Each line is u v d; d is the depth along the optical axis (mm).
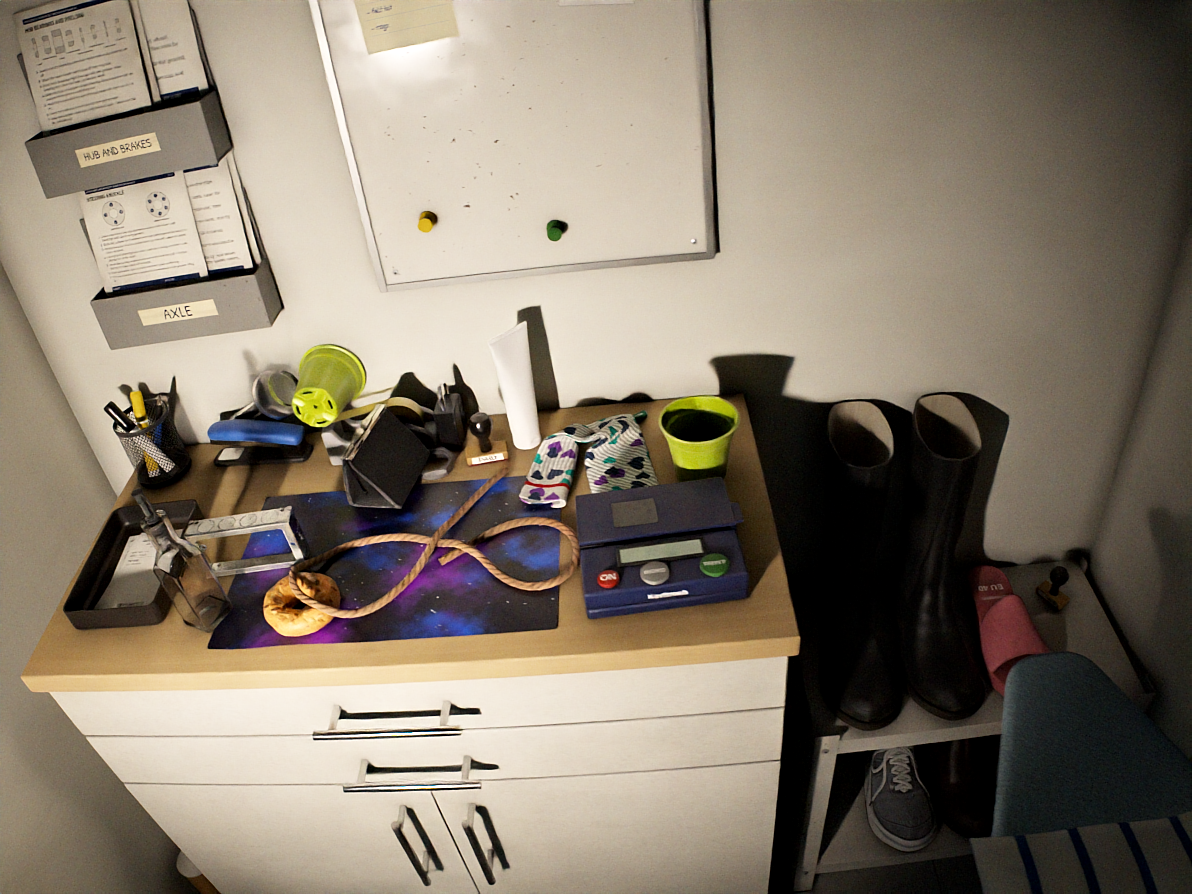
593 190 1011
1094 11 875
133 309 1050
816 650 1348
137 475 1174
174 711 974
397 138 966
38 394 1129
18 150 957
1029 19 886
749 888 1267
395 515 1077
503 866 1207
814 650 1348
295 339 1146
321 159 992
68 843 1079
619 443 1134
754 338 1156
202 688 920
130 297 1039
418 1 869
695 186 1009
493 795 1080
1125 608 1300
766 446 1270
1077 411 1233
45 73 883
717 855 1193
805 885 1511
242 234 1027
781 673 930
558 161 988
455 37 895
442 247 1054
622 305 1124
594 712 968
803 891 1526
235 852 1199
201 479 1179
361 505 1091
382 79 922
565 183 1006
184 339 1140
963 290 1110
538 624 918
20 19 852
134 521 1106
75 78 888
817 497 1332
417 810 1106
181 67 900
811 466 1294
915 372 1191
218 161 937
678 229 1044
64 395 1191
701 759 1032
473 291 1108
